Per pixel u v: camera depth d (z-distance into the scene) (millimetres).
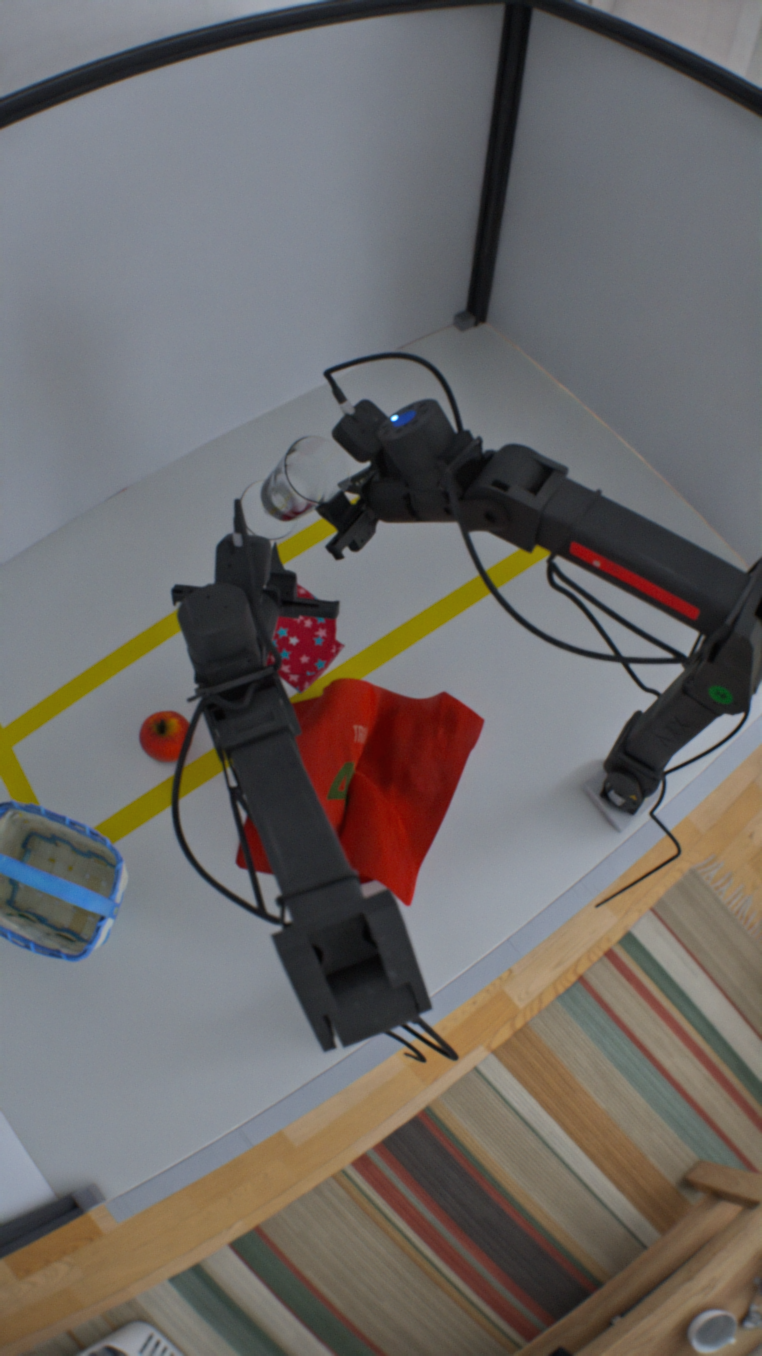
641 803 921
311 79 784
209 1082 853
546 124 953
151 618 1110
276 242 994
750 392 977
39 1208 707
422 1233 1429
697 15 1429
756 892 1775
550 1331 1200
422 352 1351
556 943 1726
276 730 652
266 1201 1457
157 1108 834
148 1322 1291
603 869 980
